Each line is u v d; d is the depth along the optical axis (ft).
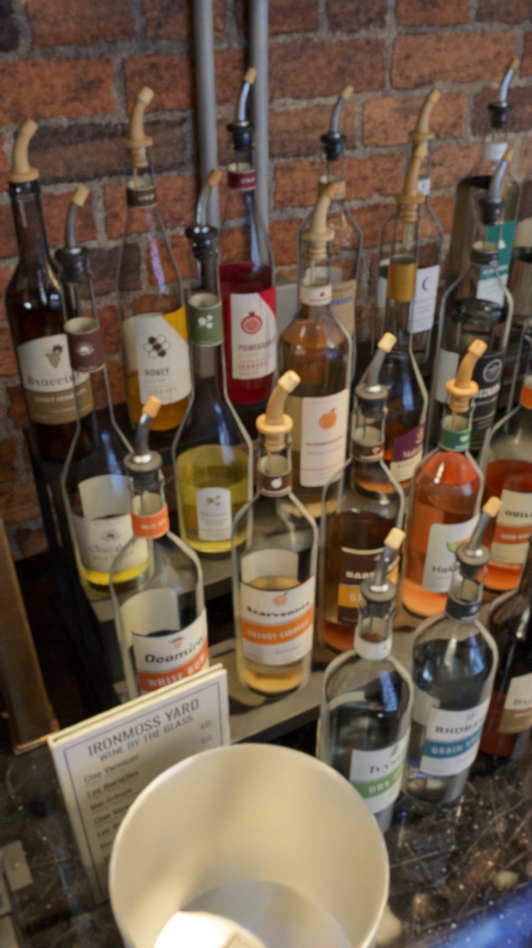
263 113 3.185
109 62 2.883
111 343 3.478
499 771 2.876
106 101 2.950
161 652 2.365
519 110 3.868
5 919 2.097
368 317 4.091
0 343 3.239
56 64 2.802
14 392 3.378
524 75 3.775
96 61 2.860
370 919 2.060
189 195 3.298
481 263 2.910
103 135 3.009
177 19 2.916
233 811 2.303
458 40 3.511
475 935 2.404
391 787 2.514
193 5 2.879
